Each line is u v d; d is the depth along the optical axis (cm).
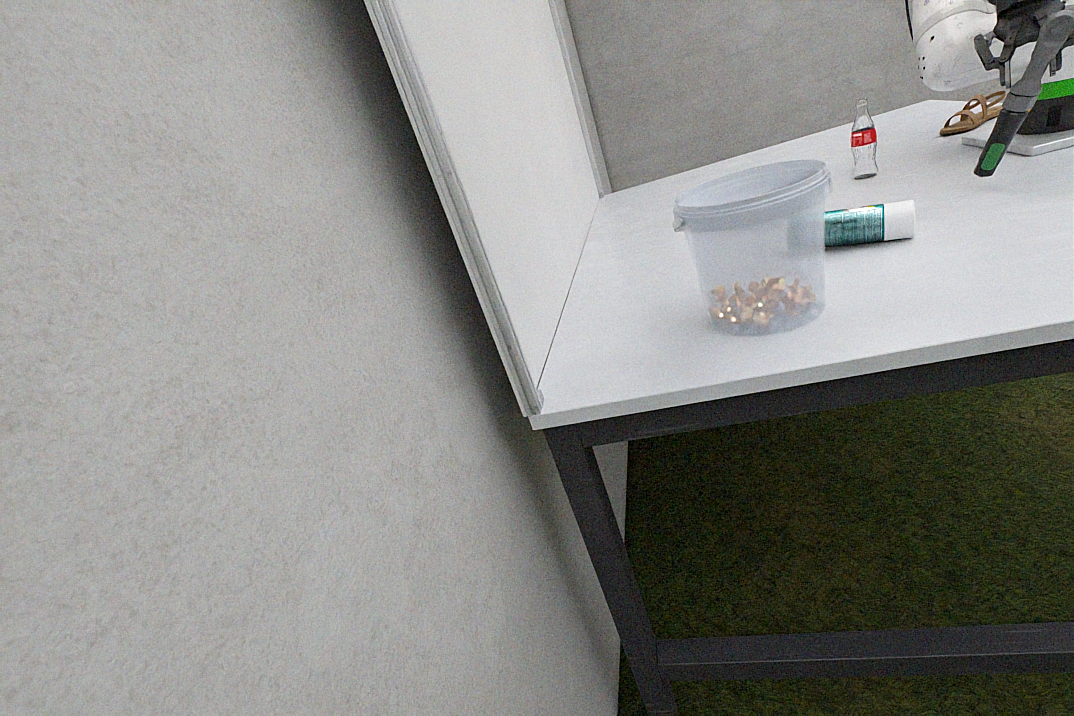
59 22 30.3
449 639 55.8
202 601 31.5
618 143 316.2
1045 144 100.4
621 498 160.5
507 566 73.2
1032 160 99.7
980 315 60.6
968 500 128.9
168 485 30.9
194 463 32.7
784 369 63.2
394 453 53.1
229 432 35.5
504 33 108.2
